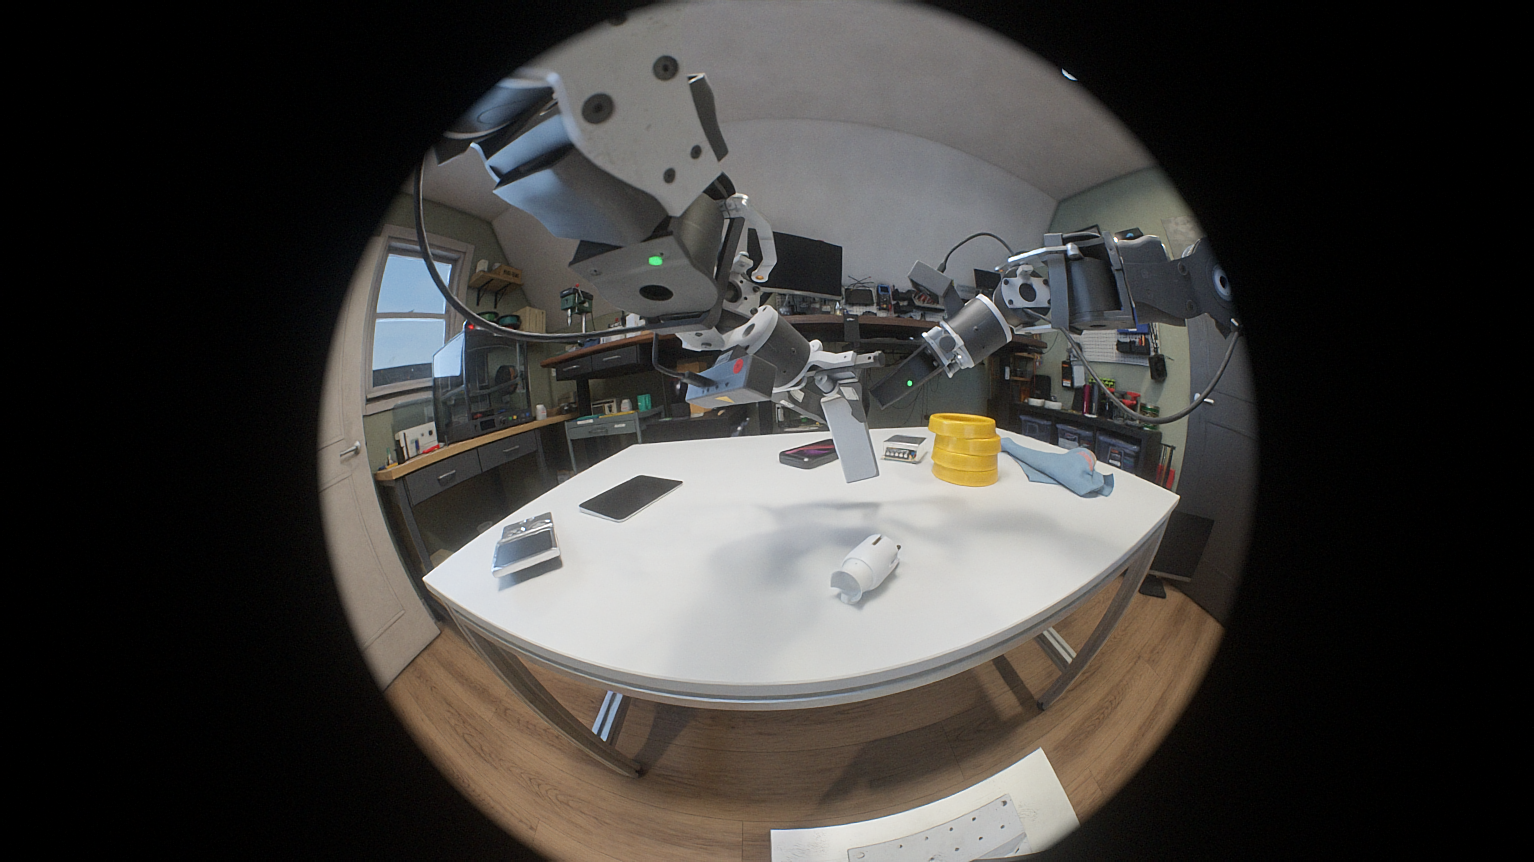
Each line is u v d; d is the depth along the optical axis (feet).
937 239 4.578
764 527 1.062
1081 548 0.603
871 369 6.414
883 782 1.125
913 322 3.840
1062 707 1.064
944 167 3.015
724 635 0.555
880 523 1.030
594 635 0.495
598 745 0.935
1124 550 0.482
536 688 0.729
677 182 0.192
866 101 1.879
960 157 2.701
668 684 0.429
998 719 1.358
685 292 0.388
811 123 2.552
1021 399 5.789
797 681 0.434
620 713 1.349
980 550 0.764
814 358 0.762
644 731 1.588
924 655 0.449
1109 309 0.316
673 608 0.632
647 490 1.421
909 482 1.409
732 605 0.656
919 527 0.967
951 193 3.515
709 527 1.071
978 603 0.552
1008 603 0.518
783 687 0.435
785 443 2.463
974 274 4.845
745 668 0.465
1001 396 5.204
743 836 0.672
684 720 1.816
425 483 1.382
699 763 1.366
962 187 3.318
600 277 0.305
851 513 1.132
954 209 3.837
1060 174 1.745
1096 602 2.069
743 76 1.361
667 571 0.788
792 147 3.010
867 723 1.777
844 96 1.826
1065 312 0.438
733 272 0.578
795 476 1.616
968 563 0.716
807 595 0.687
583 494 1.427
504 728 0.831
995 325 0.641
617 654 0.457
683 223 0.307
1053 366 4.913
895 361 6.379
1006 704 1.479
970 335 0.690
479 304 2.955
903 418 6.755
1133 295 0.213
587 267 0.272
